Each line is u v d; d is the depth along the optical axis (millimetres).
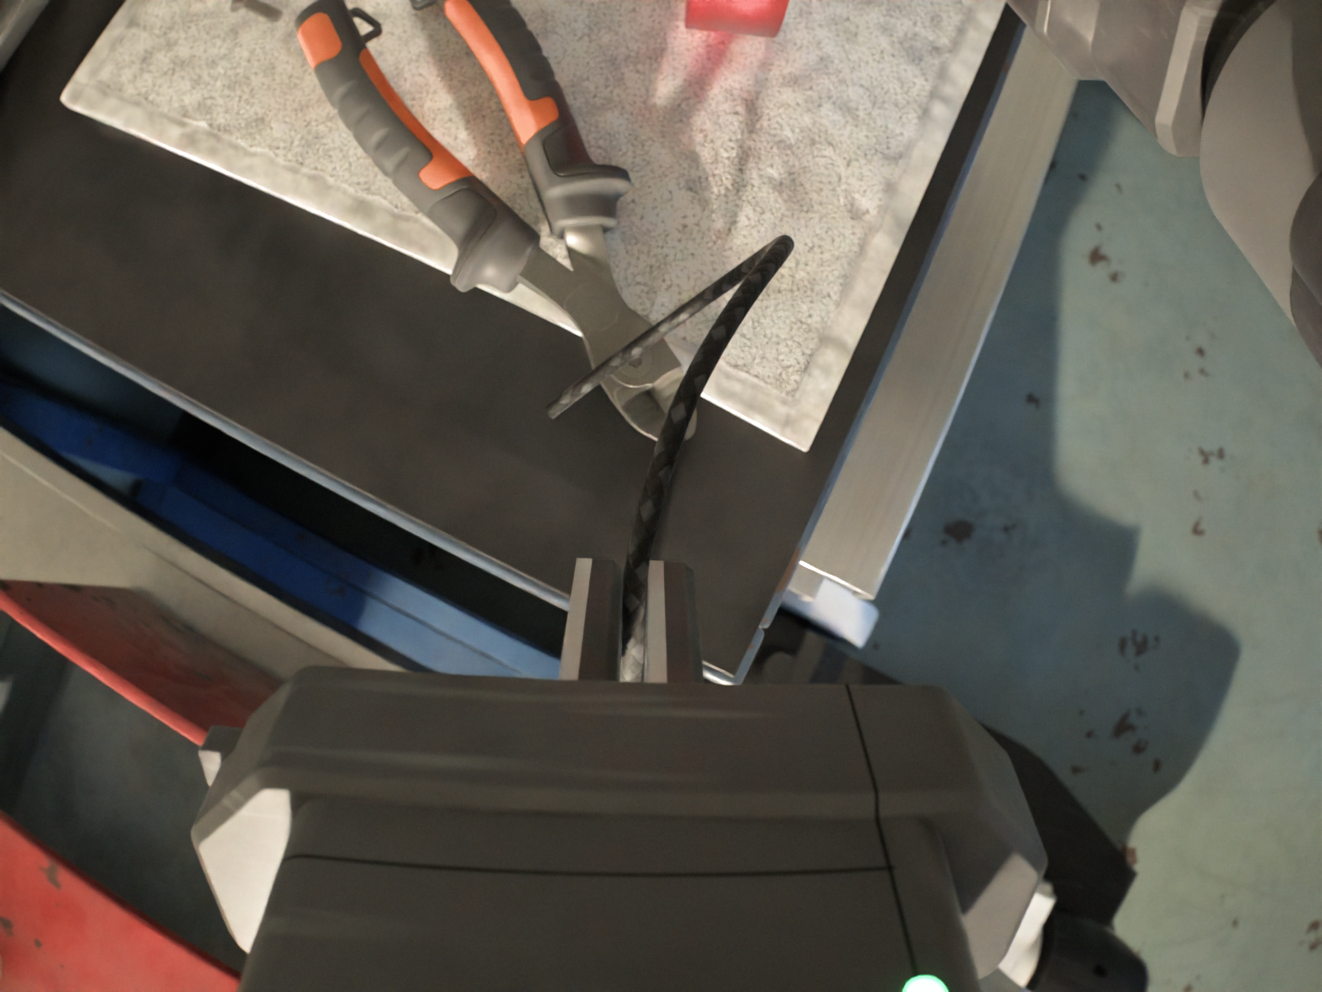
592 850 112
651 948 100
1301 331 179
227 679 415
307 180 314
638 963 98
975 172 368
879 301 324
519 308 318
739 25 288
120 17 318
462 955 97
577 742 126
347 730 125
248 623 479
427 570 1245
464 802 117
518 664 1042
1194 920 1245
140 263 313
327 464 309
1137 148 1369
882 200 324
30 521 476
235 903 128
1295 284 170
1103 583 1290
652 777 121
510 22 298
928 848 114
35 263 310
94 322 309
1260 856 1260
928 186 330
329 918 100
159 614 456
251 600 444
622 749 125
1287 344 1350
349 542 1243
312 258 316
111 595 433
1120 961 906
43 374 782
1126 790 1261
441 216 296
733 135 323
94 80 314
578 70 323
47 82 318
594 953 99
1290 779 1276
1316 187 129
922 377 357
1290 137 159
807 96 327
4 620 362
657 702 134
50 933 306
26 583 361
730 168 322
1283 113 160
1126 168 1364
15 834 310
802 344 317
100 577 476
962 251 364
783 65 327
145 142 317
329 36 290
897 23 333
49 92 318
